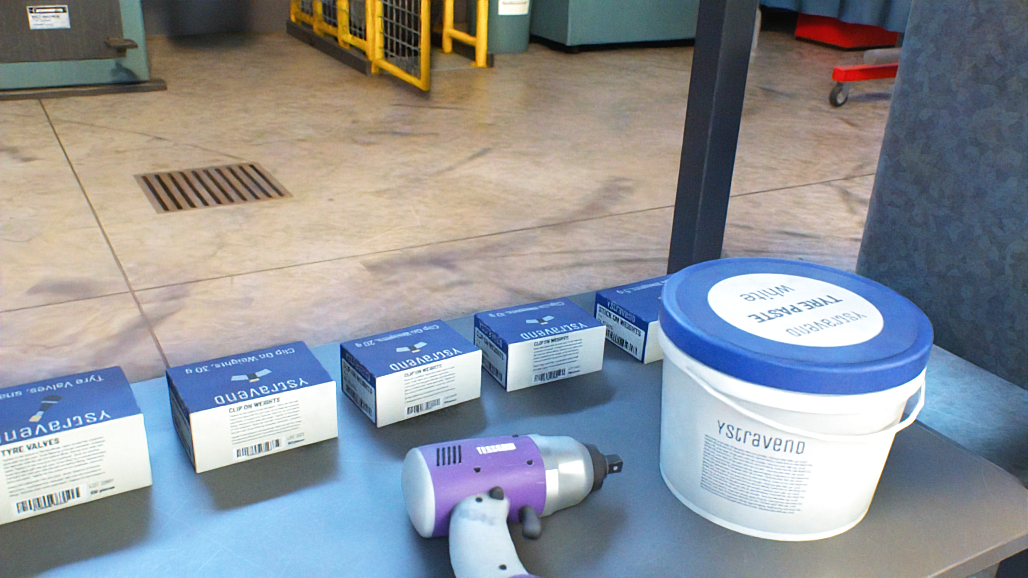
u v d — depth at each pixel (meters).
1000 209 1.045
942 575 0.763
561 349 0.998
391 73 3.221
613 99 3.020
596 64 3.542
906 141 1.135
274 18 3.860
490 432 0.915
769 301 0.809
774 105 3.047
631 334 1.063
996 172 1.041
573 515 0.804
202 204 1.958
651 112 2.882
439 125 2.625
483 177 2.212
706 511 0.805
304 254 1.739
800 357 0.717
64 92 2.716
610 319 1.091
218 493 0.809
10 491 0.752
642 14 3.758
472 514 0.725
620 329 1.078
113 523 0.767
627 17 3.728
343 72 3.205
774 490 0.763
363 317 1.513
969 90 1.052
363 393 0.924
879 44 4.120
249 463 0.851
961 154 1.074
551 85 3.169
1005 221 1.042
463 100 2.912
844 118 2.927
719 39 1.123
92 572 0.714
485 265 1.730
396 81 3.115
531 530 0.735
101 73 2.772
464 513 0.726
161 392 0.954
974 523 0.819
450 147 2.430
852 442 0.743
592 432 0.923
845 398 0.711
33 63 2.675
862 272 1.227
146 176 2.107
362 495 0.816
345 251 1.761
